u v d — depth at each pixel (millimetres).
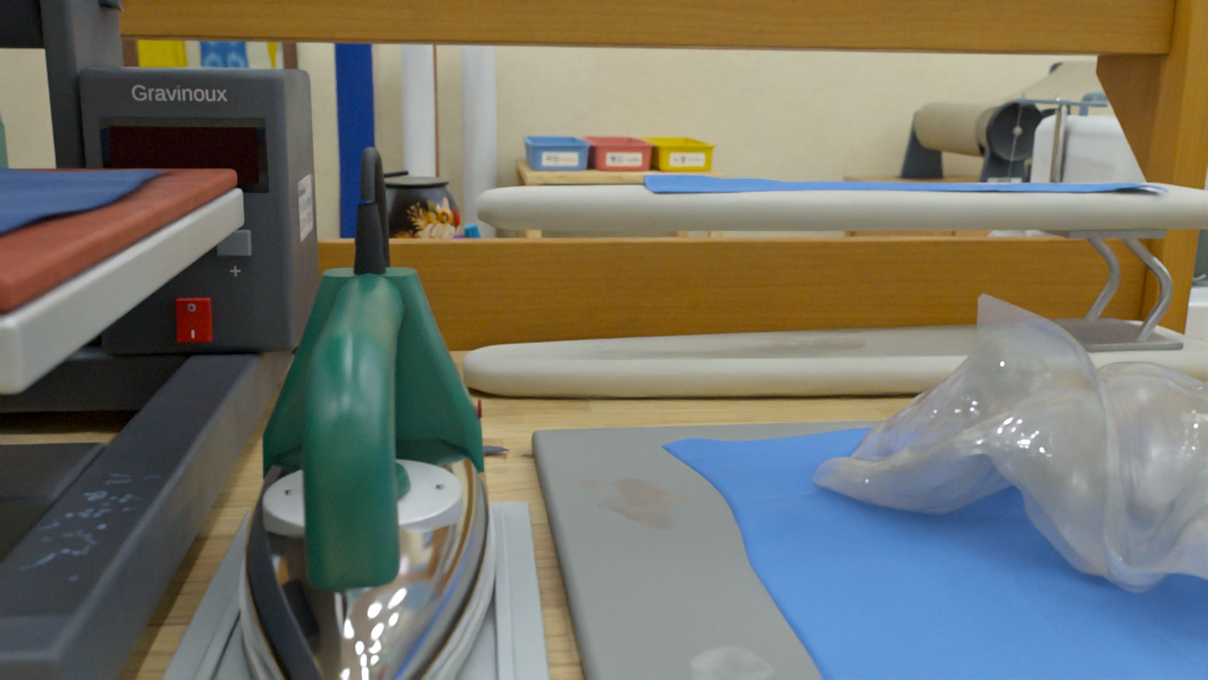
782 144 2935
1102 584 439
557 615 435
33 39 640
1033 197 727
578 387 712
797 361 727
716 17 848
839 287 903
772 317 902
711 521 496
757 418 685
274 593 369
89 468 456
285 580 367
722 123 2903
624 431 618
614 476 549
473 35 830
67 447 479
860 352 749
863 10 861
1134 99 957
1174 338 802
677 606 417
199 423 514
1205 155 898
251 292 627
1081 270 926
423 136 2474
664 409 700
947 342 781
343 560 347
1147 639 397
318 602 347
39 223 382
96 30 650
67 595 347
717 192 711
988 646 391
